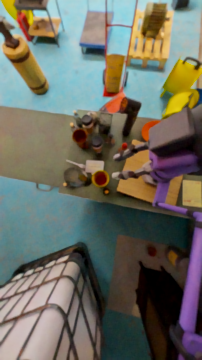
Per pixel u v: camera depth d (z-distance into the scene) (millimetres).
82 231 1380
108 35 1629
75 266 990
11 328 581
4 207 1478
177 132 74
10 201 1487
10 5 1683
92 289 1128
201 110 71
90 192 505
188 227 1317
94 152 534
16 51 1215
